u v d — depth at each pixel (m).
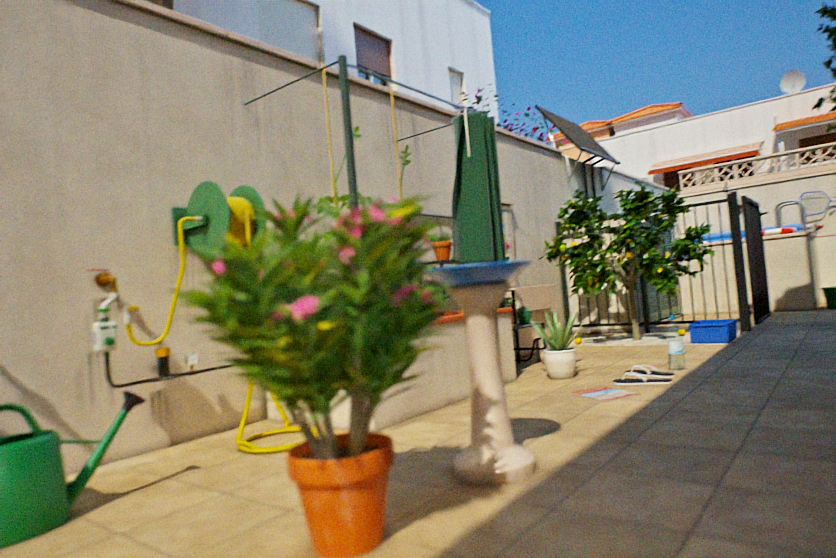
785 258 6.496
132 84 2.515
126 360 2.389
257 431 2.654
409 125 4.111
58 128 2.260
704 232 4.691
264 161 3.051
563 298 5.965
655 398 2.618
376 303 1.313
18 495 1.546
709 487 1.506
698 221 10.051
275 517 1.561
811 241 6.792
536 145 5.767
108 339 2.195
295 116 3.254
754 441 1.860
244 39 2.988
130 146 2.483
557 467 1.773
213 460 2.210
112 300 2.249
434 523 1.428
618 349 4.450
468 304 1.755
